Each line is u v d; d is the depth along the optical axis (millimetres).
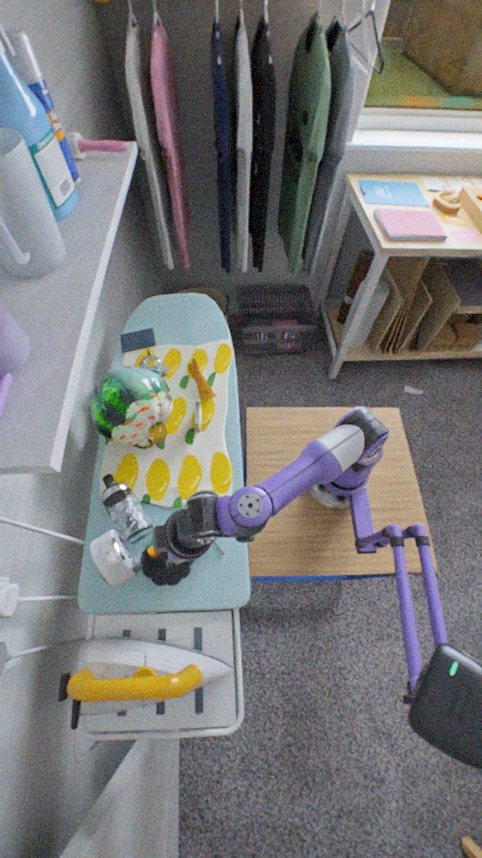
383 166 1411
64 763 594
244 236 1215
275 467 864
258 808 1053
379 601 1373
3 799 431
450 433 1763
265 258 1829
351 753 1126
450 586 1396
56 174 453
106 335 987
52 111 461
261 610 1361
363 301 1395
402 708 1189
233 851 1000
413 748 1129
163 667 509
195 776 1095
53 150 438
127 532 611
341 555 758
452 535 1502
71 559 699
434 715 270
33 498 575
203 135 1281
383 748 1131
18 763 470
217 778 1093
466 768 1096
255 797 1068
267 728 1165
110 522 681
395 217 1208
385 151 1357
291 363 1988
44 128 414
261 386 1908
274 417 936
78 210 508
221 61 790
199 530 340
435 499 1586
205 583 626
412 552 759
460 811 1041
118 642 553
